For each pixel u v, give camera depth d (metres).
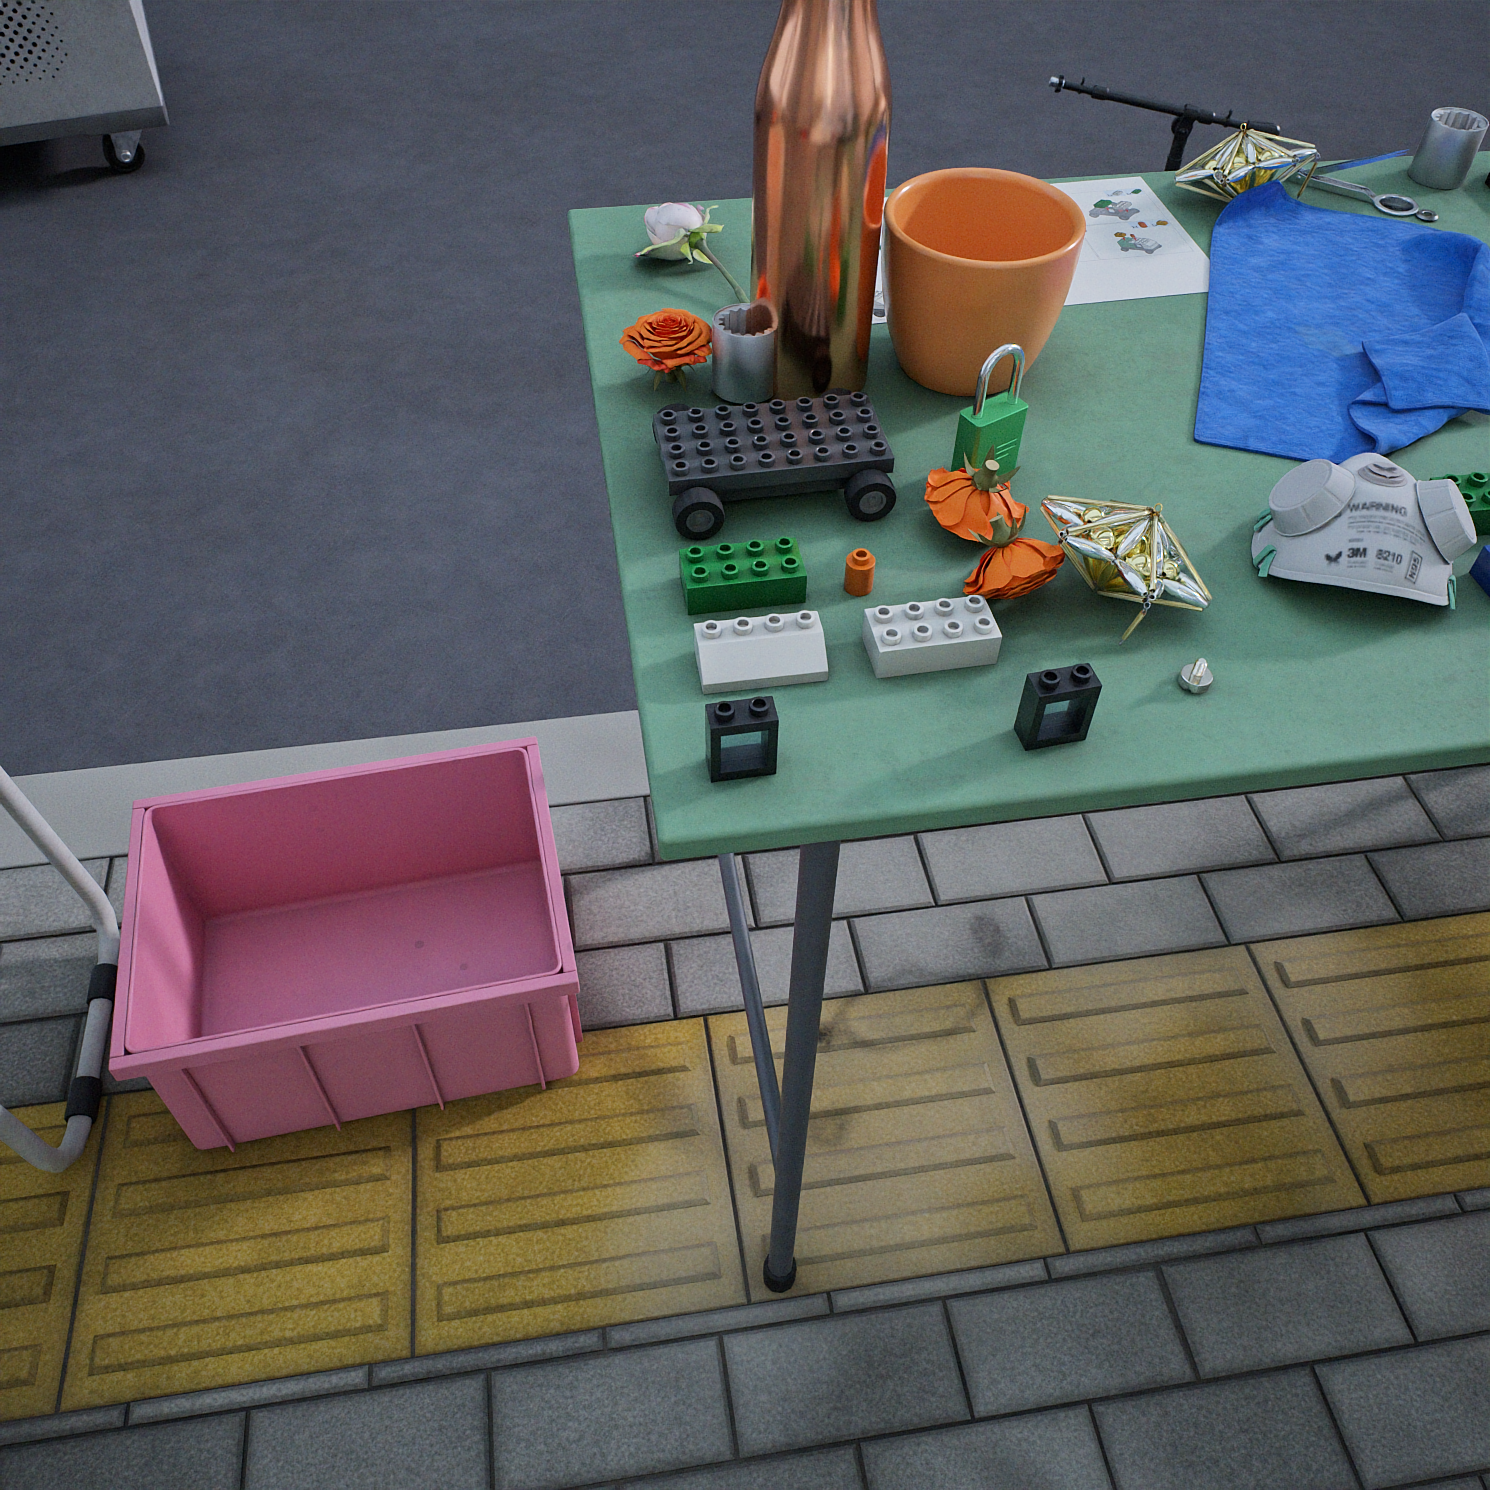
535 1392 1.134
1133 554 0.673
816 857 0.697
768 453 0.731
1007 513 0.730
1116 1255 1.217
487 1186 1.257
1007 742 0.641
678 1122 1.297
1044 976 1.416
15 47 2.328
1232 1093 1.327
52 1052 1.341
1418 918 1.468
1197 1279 1.203
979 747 0.638
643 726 0.647
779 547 0.699
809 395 0.811
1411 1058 1.356
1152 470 0.784
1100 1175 1.271
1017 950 1.433
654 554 0.729
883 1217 1.239
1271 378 0.845
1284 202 0.991
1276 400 0.829
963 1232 1.229
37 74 2.369
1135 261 0.943
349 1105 1.267
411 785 1.353
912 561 0.727
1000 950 1.433
